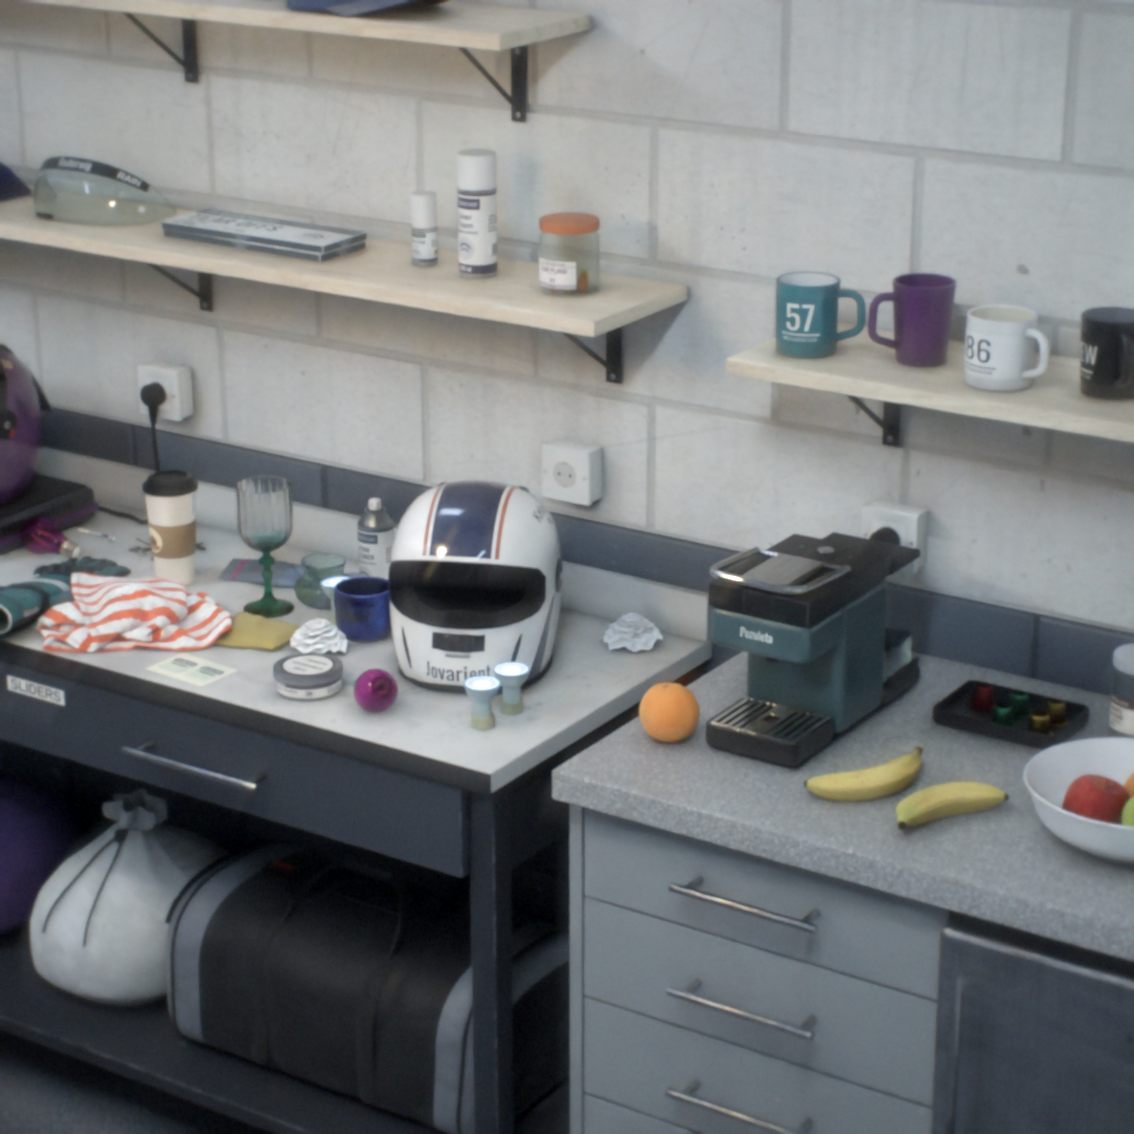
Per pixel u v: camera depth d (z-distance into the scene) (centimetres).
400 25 348.6
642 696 362.5
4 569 405.1
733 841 309.3
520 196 373.4
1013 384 317.3
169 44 401.6
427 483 399.0
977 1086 300.1
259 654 371.4
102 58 410.5
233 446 419.2
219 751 360.1
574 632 379.1
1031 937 294.1
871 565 326.9
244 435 416.7
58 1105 419.2
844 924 308.8
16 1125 413.8
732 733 324.0
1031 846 301.5
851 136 341.4
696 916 320.9
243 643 373.2
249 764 357.6
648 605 379.1
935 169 336.2
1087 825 291.6
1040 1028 293.0
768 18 343.2
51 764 465.7
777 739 321.1
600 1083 337.8
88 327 428.9
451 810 339.3
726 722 326.4
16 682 379.2
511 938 347.1
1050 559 343.3
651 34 353.7
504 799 338.9
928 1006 305.5
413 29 347.6
